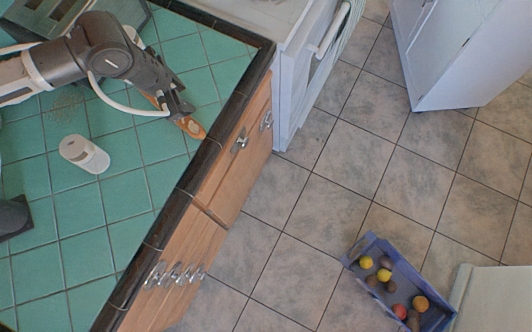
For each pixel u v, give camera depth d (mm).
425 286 1488
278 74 1061
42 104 847
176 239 896
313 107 1863
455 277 1612
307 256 1636
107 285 725
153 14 928
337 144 1802
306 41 1003
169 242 855
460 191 1735
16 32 694
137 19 863
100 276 730
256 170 1507
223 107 849
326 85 1903
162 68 558
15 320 703
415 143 1809
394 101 1879
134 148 816
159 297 986
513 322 1135
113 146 816
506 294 1234
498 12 1083
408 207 1709
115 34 452
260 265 1621
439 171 1765
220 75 875
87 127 830
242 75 877
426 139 1816
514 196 1730
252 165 1380
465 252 1647
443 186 1742
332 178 1749
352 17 1189
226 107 845
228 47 899
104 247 748
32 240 750
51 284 724
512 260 1638
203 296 1578
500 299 1253
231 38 908
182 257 1025
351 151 1792
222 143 836
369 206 1711
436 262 1633
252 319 1552
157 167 802
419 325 1548
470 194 1731
